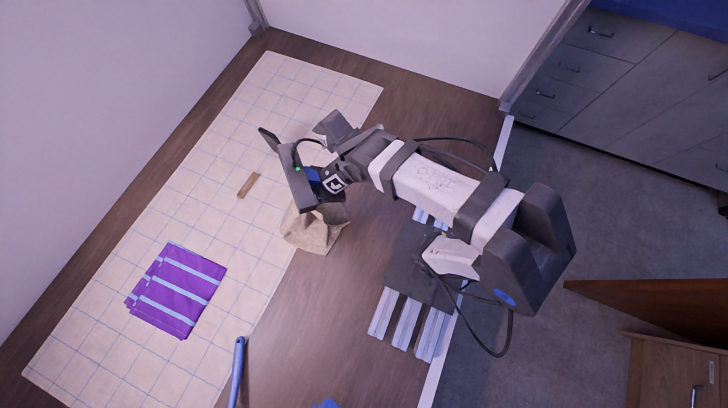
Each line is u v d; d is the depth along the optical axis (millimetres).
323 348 615
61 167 601
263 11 938
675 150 1438
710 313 950
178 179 768
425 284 611
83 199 667
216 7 805
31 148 542
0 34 452
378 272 675
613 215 1598
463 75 842
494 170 262
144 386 587
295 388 587
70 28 530
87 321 634
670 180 1679
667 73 1129
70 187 631
